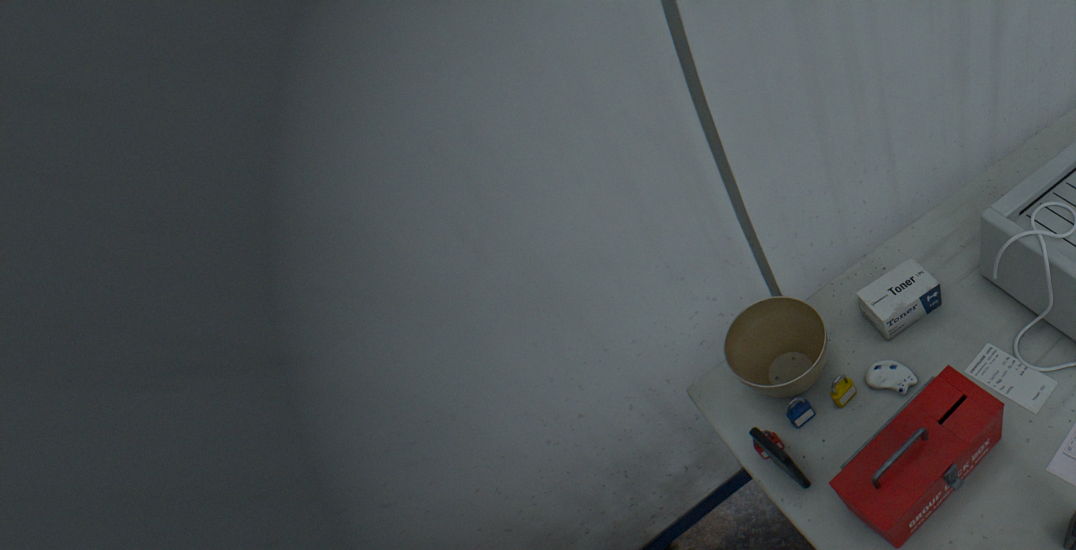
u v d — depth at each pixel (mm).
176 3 385
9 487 470
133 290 442
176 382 487
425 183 532
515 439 785
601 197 756
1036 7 1336
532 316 730
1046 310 1069
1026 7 1309
